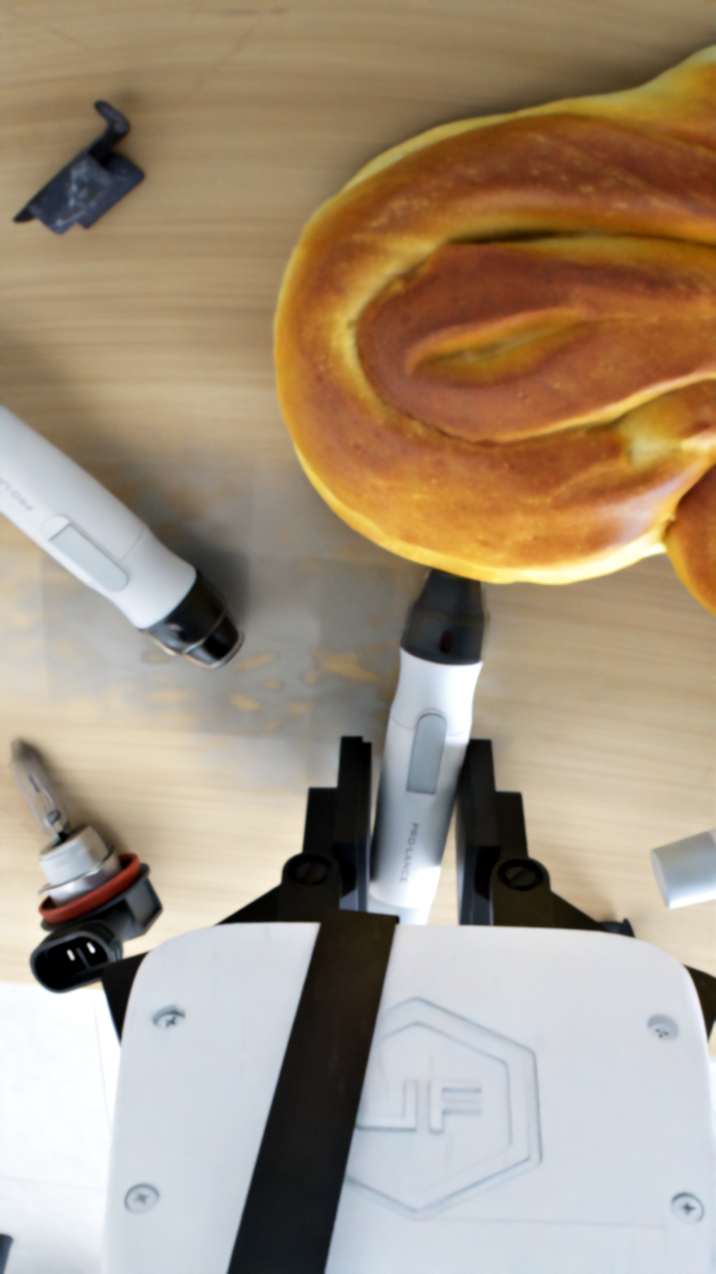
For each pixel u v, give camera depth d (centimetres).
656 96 13.0
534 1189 17.4
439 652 23.5
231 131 16.3
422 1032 19.4
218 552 23.8
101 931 27.5
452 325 15.6
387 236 15.1
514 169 13.9
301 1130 17.4
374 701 26.6
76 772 28.5
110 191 17.1
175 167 16.9
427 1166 17.7
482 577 20.9
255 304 19.4
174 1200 17.4
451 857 30.0
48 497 20.4
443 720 24.4
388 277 15.6
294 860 24.0
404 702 24.6
